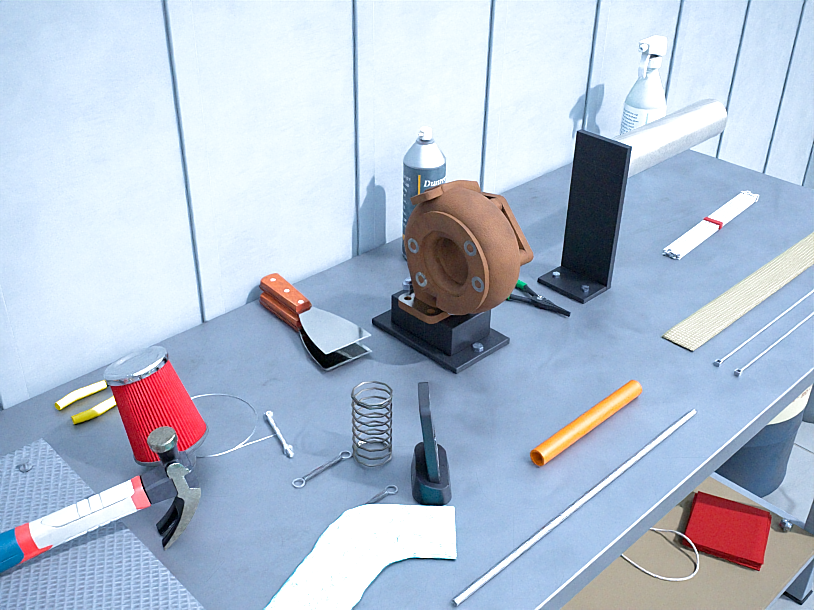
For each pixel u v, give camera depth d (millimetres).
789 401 1237
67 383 1205
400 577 938
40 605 888
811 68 2525
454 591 924
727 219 1620
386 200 1524
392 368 1244
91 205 1145
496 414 1163
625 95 1913
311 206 1409
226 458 1086
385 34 1376
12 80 1016
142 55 1113
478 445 1113
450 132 1569
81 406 1165
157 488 927
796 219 1644
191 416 1039
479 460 1090
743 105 2320
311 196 1401
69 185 1113
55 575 919
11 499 1008
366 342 1295
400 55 1415
